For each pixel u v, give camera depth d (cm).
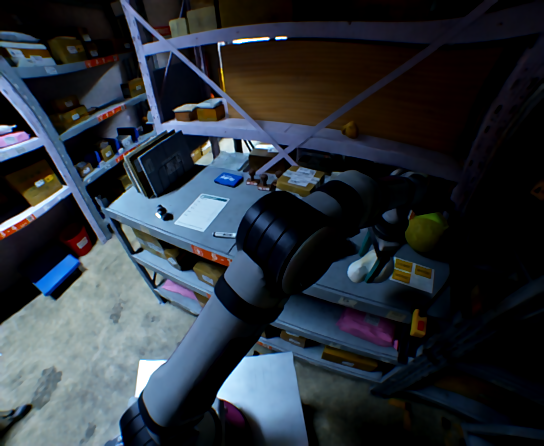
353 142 93.0
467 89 68.6
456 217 41.8
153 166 107.1
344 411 110.3
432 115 79.8
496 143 65.6
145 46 98.6
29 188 149.1
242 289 18.7
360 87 86.7
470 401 91.9
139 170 104.3
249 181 112.8
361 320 90.2
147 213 104.1
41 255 194.5
